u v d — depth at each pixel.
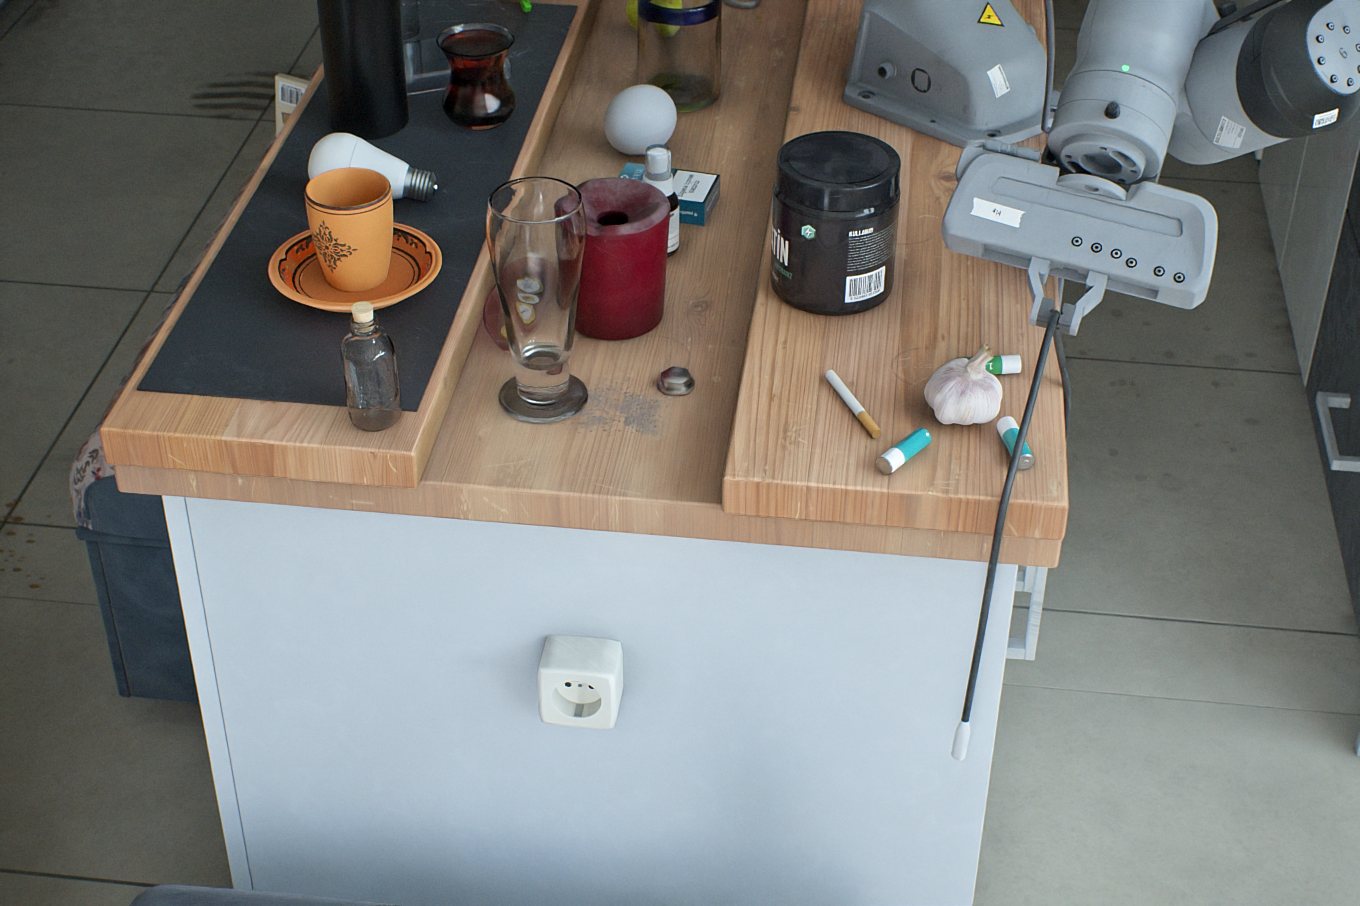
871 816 1.684
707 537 1.509
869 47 1.920
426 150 1.854
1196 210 1.498
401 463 1.488
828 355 1.589
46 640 2.577
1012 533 1.457
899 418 1.521
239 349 1.588
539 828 1.742
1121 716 2.476
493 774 1.710
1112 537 2.757
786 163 1.597
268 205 1.771
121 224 3.421
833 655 1.586
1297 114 1.504
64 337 3.141
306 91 1.954
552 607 1.592
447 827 1.755
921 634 1.562
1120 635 2.595
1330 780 2.390
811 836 1.706
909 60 1.894
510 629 1.611
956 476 1.463
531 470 1.525
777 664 1.598
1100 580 2.683
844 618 1.562
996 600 1.533
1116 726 2.462
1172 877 2.268
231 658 1.668
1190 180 3.565
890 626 1.561
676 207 1.816
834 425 1.513
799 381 1.560
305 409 1.526
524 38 2.047
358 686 1.669
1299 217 3.018
